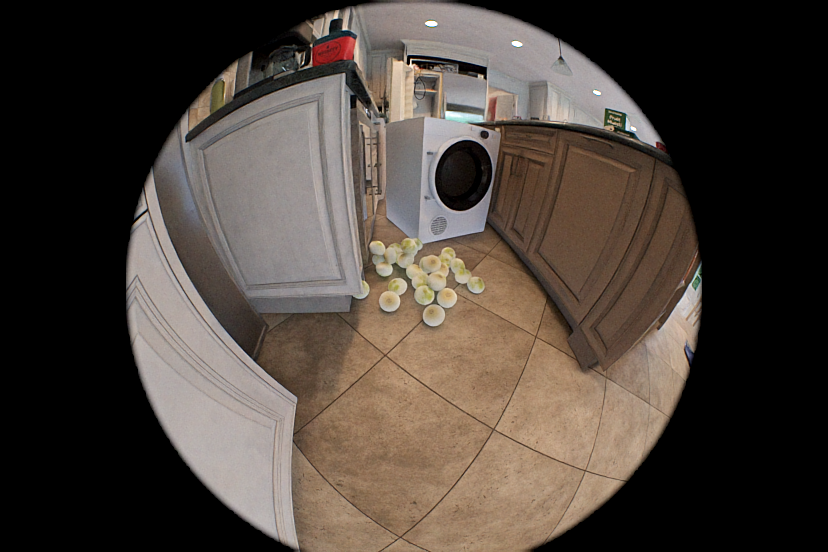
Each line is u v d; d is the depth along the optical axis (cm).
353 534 20.4
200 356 15.8
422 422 51.4
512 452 41.5
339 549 14.2
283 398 37.7
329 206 53.3
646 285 31.9
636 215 32.6
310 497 27.9
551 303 91.1
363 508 28.6
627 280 40.7
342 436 45.9
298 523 18.6
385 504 30.5
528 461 37.9
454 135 87.1
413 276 96.8
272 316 78.3
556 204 74.7
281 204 49.3
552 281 84.7
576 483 25.2
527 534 15.5
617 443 29.6
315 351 67.8
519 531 17.7
